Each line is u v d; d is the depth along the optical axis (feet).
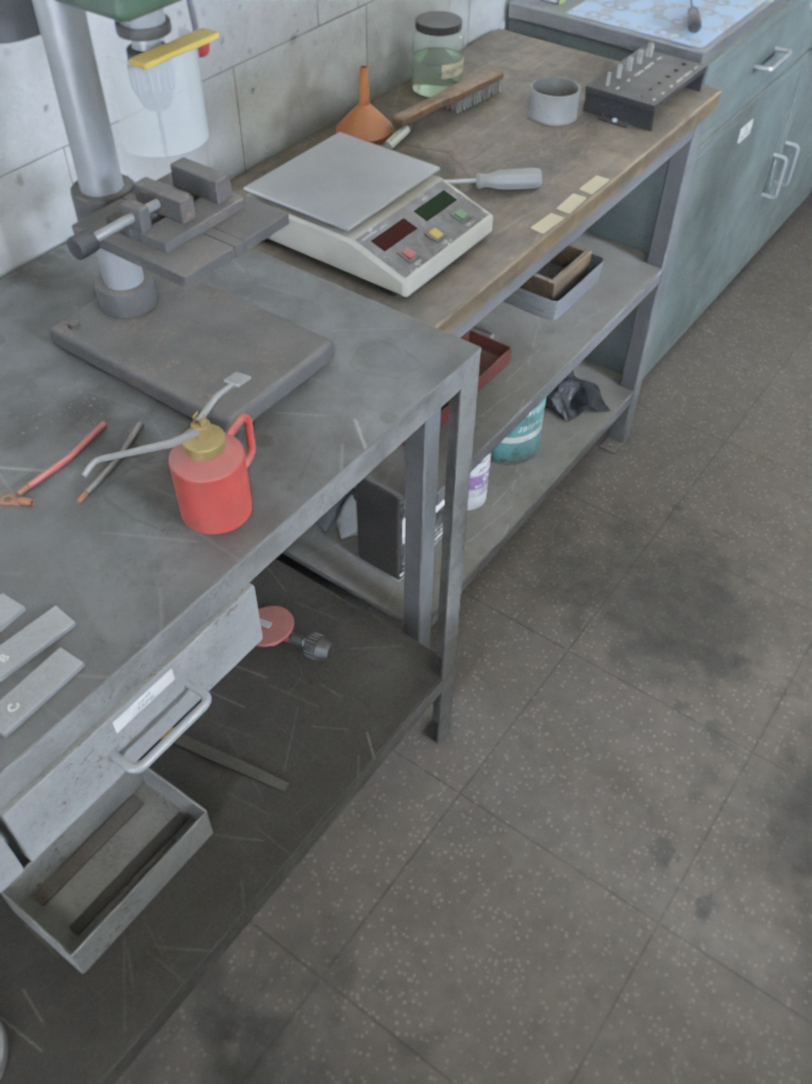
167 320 3.886
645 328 7.132
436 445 4.935
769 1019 4.984
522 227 4.827
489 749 6.029
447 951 5.198
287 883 5.441
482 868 5.511
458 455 4.249
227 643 3.286
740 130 7.195
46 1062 4.163
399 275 4.288
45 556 3.153
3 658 2.855
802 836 5.662
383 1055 4.852
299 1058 4.839
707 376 8.572
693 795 5.832
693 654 6.534
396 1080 4.777
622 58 6.351
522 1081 4.780
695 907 5.373
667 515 7.412
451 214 4.585
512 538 7.234
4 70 3.873
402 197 4.584
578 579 6.971
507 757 5.992
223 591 3.147
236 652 3.365
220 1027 4.932
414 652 5.639
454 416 4.275
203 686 3.282
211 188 3.382
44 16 3.092
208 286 4.052
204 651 3.185
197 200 3.434
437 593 6.151
